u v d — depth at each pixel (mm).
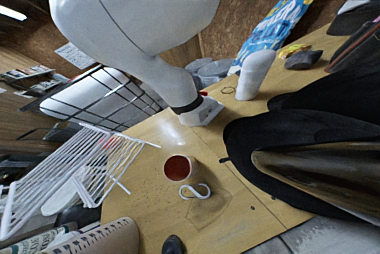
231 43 1009
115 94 983
